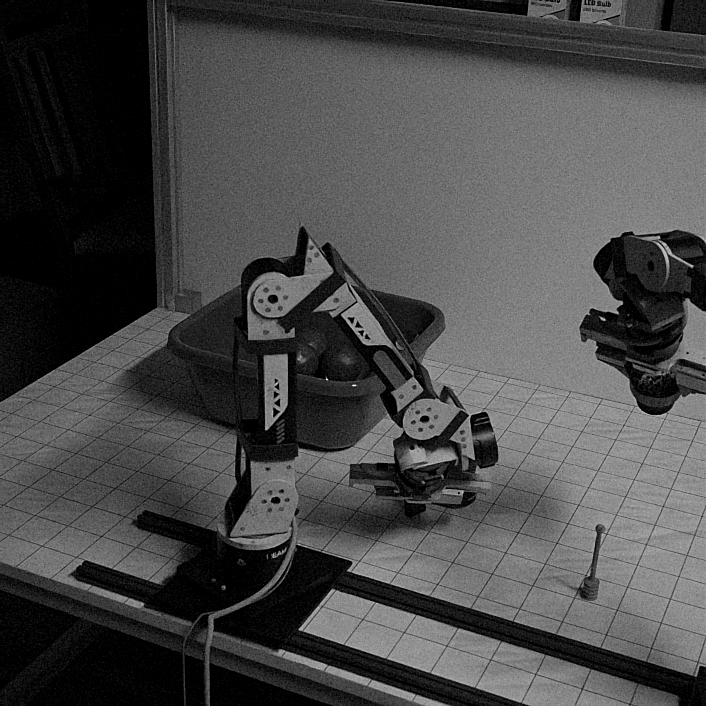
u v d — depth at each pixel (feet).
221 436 6.317
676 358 4.705
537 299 6.821
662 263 4.280
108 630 8.731
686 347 4.721
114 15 15.412
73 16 12.746
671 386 4.947
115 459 6.062
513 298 6.882
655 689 4.637
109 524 5.530
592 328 4.867
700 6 6.583
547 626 4.965
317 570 5.030
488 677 4.664
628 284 4.544
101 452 6.120
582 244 6.587
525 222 6.681
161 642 5.040
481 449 4.899
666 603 5.138
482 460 4.929
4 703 6.970
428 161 6.793
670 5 6.933
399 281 7.156
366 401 5.976
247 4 6.779
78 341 12.381
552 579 5.266
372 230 7.106
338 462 6.116
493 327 7.004
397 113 6.766
